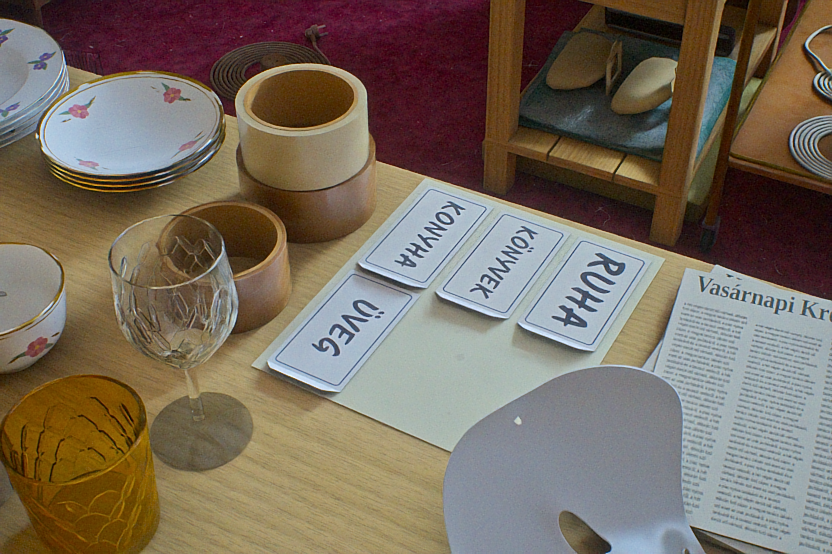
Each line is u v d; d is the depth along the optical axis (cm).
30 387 76.0
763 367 75.6
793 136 192.0
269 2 269.0
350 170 84.2
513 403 67.1
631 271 84.0
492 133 207.0
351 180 84.6
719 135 220.9
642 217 209.8
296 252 85.9
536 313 80.7
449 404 74.7
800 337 77.6
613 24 234.3
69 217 89.1
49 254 77.2
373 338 79.0
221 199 90.7
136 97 96.7
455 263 84.9
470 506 65.4
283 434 72.9
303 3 268.5
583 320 80.2
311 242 86.6
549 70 212.4
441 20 262.5
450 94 239.9
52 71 97.5
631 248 86.0
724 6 254.2
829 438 71.1
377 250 85.8
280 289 80.0
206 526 67.8
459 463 65.8
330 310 81.1
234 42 255.8
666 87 206.9
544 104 209.5
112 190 88.0
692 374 75.1
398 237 86.9
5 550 66.6
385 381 76.2
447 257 85.2
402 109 235.9
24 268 79.0
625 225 208.1
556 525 66.4
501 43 194.5
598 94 214.3
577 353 78.0
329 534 67.3
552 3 268.0
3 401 75.1
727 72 216.4
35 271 78.9
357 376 76.5
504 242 86.4
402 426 73.3
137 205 90.2
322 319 80.4
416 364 77.3
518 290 82.5
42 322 73.4
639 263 84.6
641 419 68.5
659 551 65.1
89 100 95.7
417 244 86.3
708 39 176.3
